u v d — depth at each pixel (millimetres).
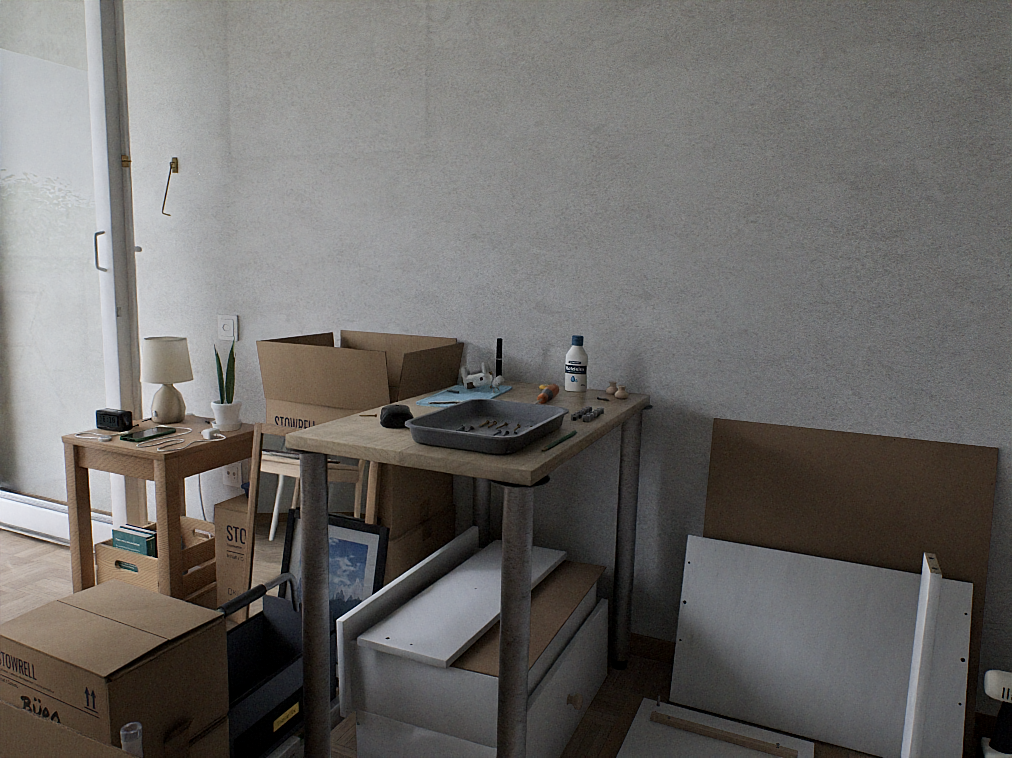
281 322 2345
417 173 2078
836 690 1634
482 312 2047
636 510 1846
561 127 1889
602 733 1643
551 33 1870
